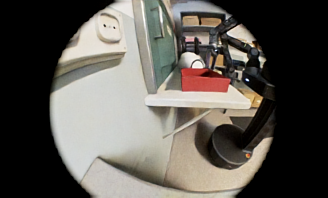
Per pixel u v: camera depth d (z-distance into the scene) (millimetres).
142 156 251
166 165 716
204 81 232
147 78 249
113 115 140
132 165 191
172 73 569
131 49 171
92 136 94
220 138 762
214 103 203
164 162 612
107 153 118
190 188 565
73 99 66
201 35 1201
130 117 195
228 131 808
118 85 149
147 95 285
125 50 114
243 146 567
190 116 1525
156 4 210
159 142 449
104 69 111
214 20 767
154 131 366
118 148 148
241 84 1471
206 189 514
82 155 71
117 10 88
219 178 568
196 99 216
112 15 59
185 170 748
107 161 114
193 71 427
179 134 1211
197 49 724
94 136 97
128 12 119
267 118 314
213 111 1543
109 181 62
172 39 663
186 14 873
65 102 56
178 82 363
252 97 1142
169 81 392
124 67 160
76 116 71
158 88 310
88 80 86
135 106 215
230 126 861
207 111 303
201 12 743
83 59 59
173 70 692
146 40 181
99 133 107
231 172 569
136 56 197
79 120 75
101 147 107
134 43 178
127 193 54
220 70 1395
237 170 555
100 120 111
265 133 343
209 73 387
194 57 407
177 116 1444
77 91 71
